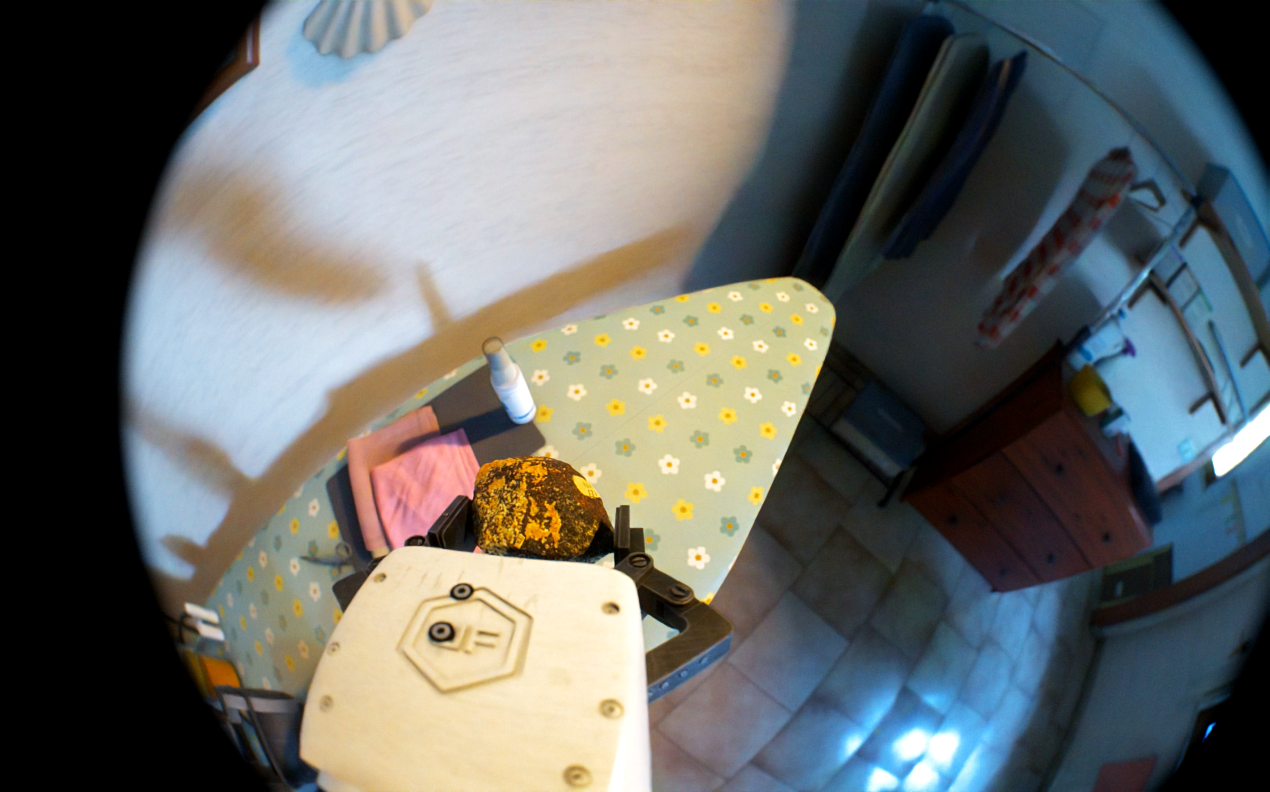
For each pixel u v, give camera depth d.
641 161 0.461
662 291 0.770
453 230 0.322
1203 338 0.378
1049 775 0.517
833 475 1.390
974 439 1.117
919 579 1.200
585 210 0.459
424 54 0.146
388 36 0.099
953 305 1.173
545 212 0.410
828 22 0.416
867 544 1.252
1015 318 0.620
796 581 1.132
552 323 0.579
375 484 0.243
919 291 1.252
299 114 0.084
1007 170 0.751
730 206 0.713
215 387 0.114
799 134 0.668
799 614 1.068
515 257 0.425
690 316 0.471
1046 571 0.897
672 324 0.457
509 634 0.073
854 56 0.539
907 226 0.682
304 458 0.280
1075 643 1.047
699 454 0.368
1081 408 0.686
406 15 0.094
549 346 0.401
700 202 0.634
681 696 0.855
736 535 0.332
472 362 0.368
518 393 0.301
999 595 1.197
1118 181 0.300
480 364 0.368
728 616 1.029
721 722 0.823
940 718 0.861
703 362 0.434
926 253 1.144
